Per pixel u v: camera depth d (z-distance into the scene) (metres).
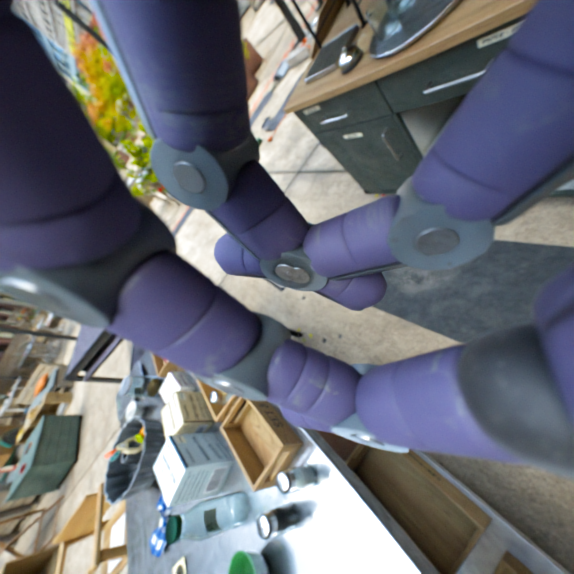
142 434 0.914
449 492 0.799
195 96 0.051
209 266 3.412
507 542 0.755
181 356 0.051
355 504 0.452
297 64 3.929
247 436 0.663
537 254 1.142
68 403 5.523
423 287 1.416
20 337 11.215
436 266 0.066
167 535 0.503
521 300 1.116
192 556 0.652
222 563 0.589
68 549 3.033
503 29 0.662
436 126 1.163
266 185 0.071
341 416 0.064
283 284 0.094
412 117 1.070
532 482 0.930
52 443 4.002
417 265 0.068
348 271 0.078
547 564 0.705
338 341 1.658
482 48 0.711
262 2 7.238
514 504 0.940
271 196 0.073
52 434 4.127
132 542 0.832
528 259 1.155
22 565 3.057
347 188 2.149
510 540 0.753
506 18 0.626
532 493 0.923
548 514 0.891
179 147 0.059
